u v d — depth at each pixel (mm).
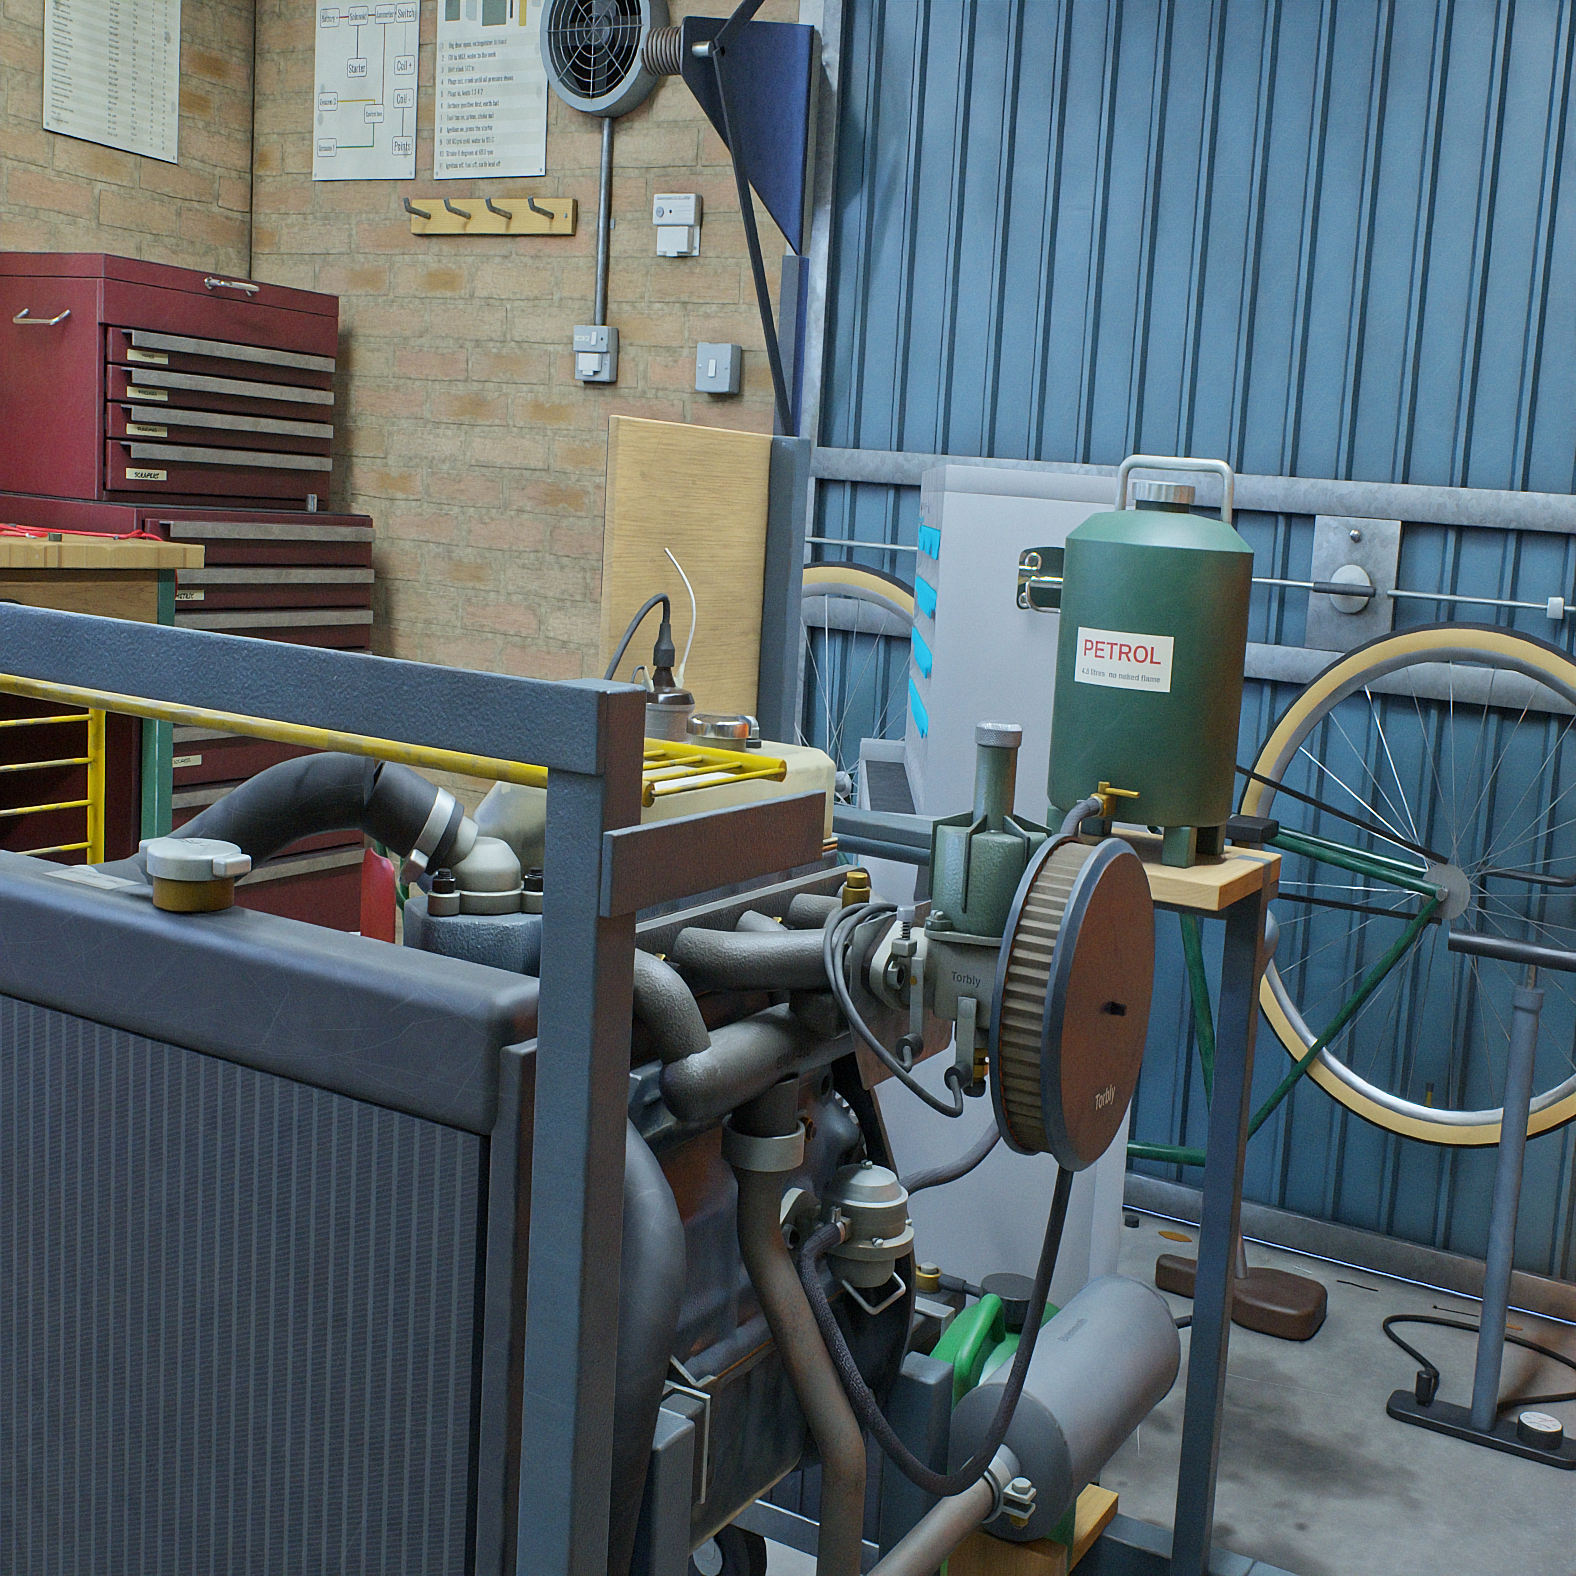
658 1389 1014
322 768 1083
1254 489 3191
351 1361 890
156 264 3666
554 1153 800
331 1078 875
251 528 3751
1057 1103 1074
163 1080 938
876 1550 1760
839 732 3657
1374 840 3173
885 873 2175
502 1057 827
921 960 1155
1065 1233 2226
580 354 3854
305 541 3932
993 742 1140
